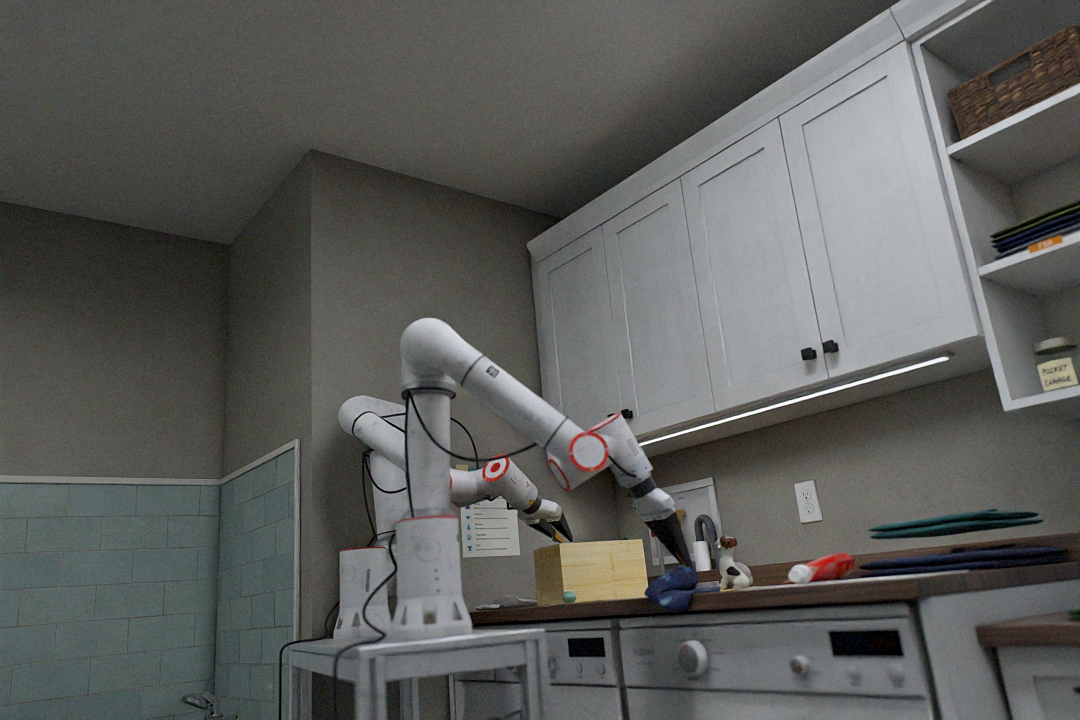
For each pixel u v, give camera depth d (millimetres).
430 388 1699
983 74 1765
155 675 2596
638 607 1741
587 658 1877
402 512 2195
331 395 2371
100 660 2518
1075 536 1703
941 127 1811
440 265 2749
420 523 1480
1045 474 1844
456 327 2717
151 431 2800
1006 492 1904
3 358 2595
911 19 1852
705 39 2218
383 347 2524
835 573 1663
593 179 2906
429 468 1662
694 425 2317
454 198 2871
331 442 2331
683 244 2361
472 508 2556
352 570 2003
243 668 2493
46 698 2411
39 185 2645
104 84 2192
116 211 2845
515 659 1374
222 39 2062
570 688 1921
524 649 1385
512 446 2721
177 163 2586
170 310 2954
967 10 1790
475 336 2756
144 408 2807
